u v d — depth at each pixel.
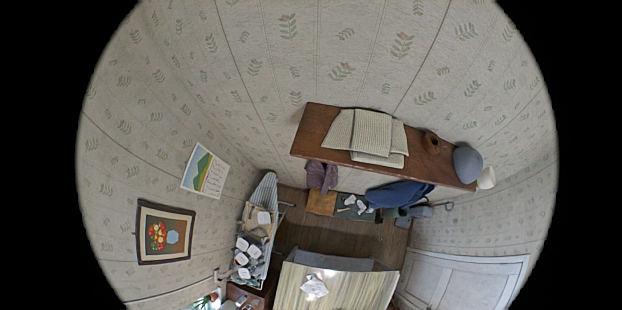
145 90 0.180
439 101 0.287
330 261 1.522
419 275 1.129
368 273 0.995
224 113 0.599
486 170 0.337
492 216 0.444
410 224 1.888
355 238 1.847
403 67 0.248
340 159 0.376
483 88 0.145
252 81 0.395
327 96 0.420
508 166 0.275
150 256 0.184
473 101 0.207
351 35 0.214
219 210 0.904
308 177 1.079
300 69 0.337
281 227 1.894
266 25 0.204
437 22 0.093
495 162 0.342
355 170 0.965
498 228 0.313
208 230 0.752
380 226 1.908
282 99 0.468
